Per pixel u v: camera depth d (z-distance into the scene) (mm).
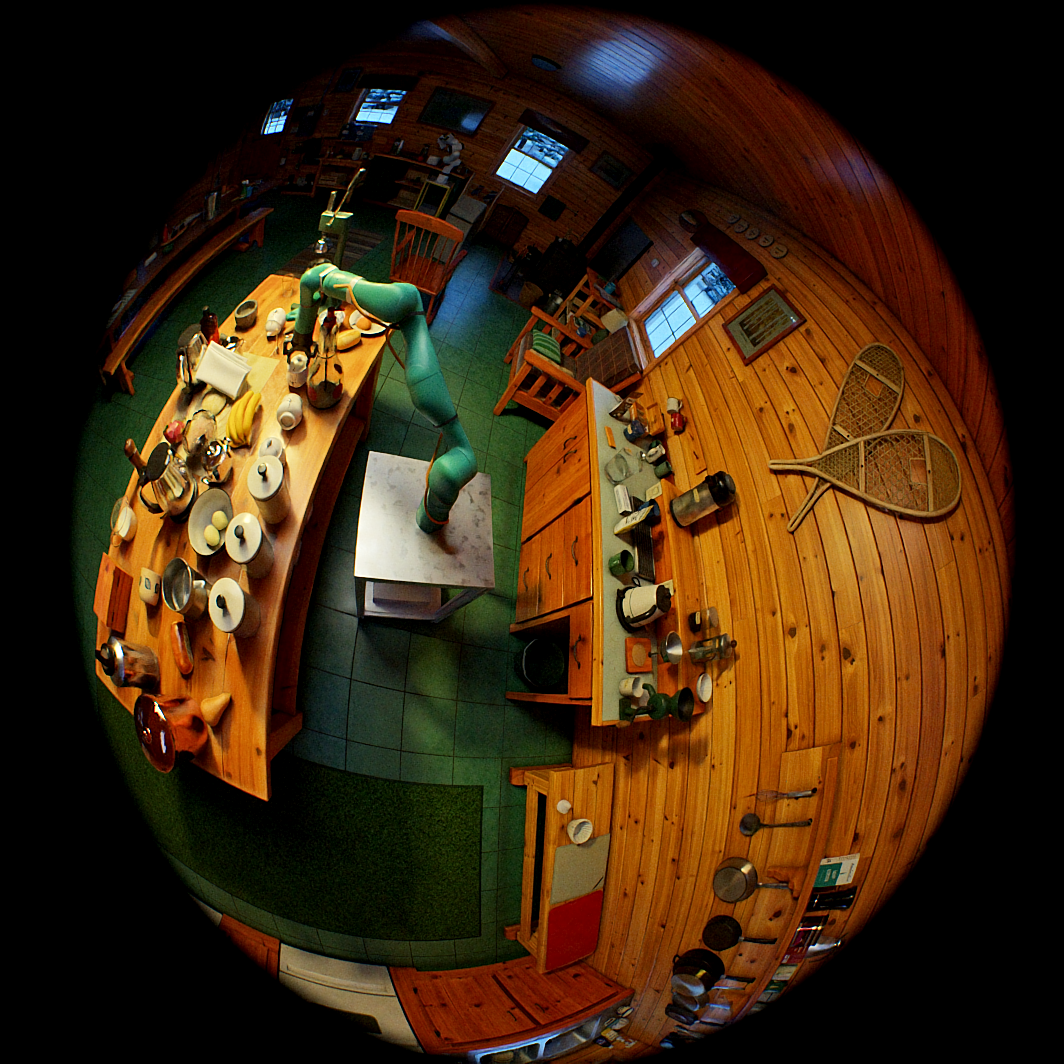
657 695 999
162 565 371
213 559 514
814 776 618
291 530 699
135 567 276
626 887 1079
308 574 1218
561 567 1597
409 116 1522
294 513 716
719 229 1603
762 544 1188
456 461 740
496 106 1650
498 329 2918
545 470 2044
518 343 2519
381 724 1357
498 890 1235
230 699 441
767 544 1164
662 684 1265
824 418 941
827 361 906
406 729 1422
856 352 735
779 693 923
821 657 801
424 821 1246
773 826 658
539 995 538
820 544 919
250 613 499
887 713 443
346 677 1341
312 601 1356
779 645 994
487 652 1844
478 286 3031
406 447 1963
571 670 1313
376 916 763
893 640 518
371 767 1230
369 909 771
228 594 432
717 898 654
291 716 933
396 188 2574
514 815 1530
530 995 536
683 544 1487
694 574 1467
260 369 711
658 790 1250
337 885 757
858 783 431
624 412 1725
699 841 920
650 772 1340
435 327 2451
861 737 513
